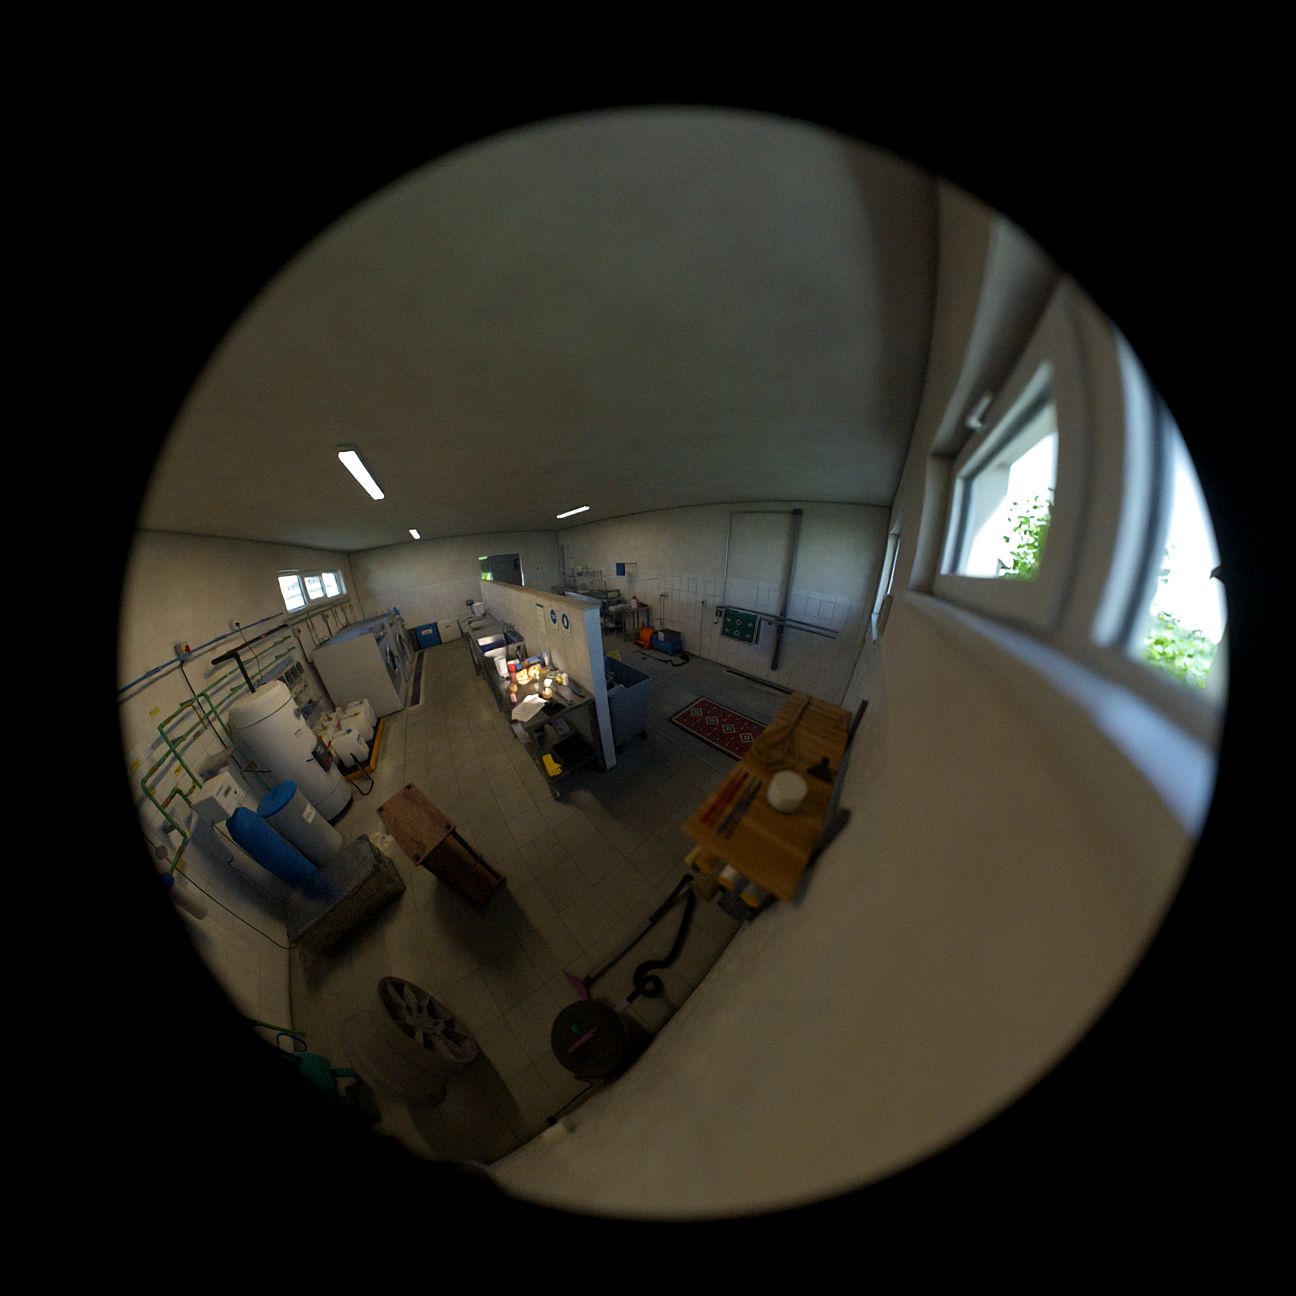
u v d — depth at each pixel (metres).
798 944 0.296
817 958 0.208
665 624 5.305
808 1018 0.121
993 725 0.135
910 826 0.213
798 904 0.462
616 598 5.733
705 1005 0.448
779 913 0.566
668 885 1.362
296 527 1.030
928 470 0.523
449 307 0.226
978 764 0.139
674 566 4.655
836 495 2.268
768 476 2.090
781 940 0.385
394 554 4.142
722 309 0.397
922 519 0.601
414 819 0.901
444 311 0.231
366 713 2.090
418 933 0.734
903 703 0.453
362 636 2.134
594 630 1.747
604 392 0.875
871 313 0.270
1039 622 0.139
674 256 0.224
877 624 1.182
